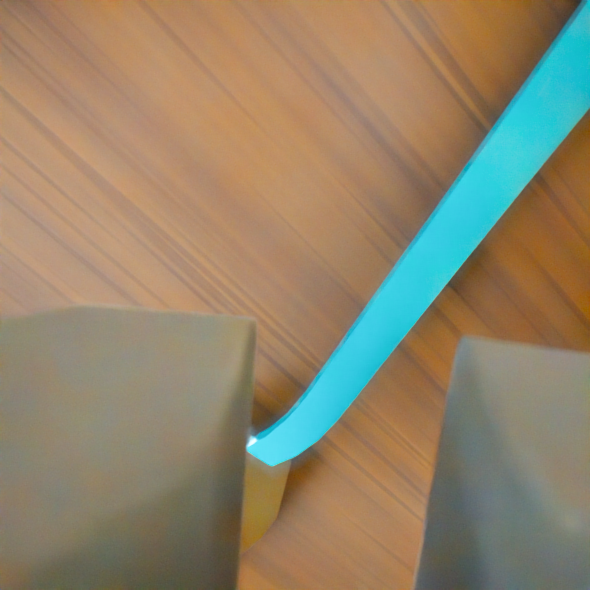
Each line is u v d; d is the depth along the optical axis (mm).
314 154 98
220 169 96
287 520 118
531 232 109
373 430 116
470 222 98
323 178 100
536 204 108
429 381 115
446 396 116
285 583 123
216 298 102
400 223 104
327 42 94
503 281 111
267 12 91
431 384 115
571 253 112
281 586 123
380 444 117
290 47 93
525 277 112
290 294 105
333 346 109
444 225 97
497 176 97
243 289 103
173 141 94
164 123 93
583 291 115
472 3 96
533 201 108
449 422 51
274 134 96
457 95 100
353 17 93
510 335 115
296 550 121
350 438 115
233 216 99
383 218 104
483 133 102
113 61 89
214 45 91
